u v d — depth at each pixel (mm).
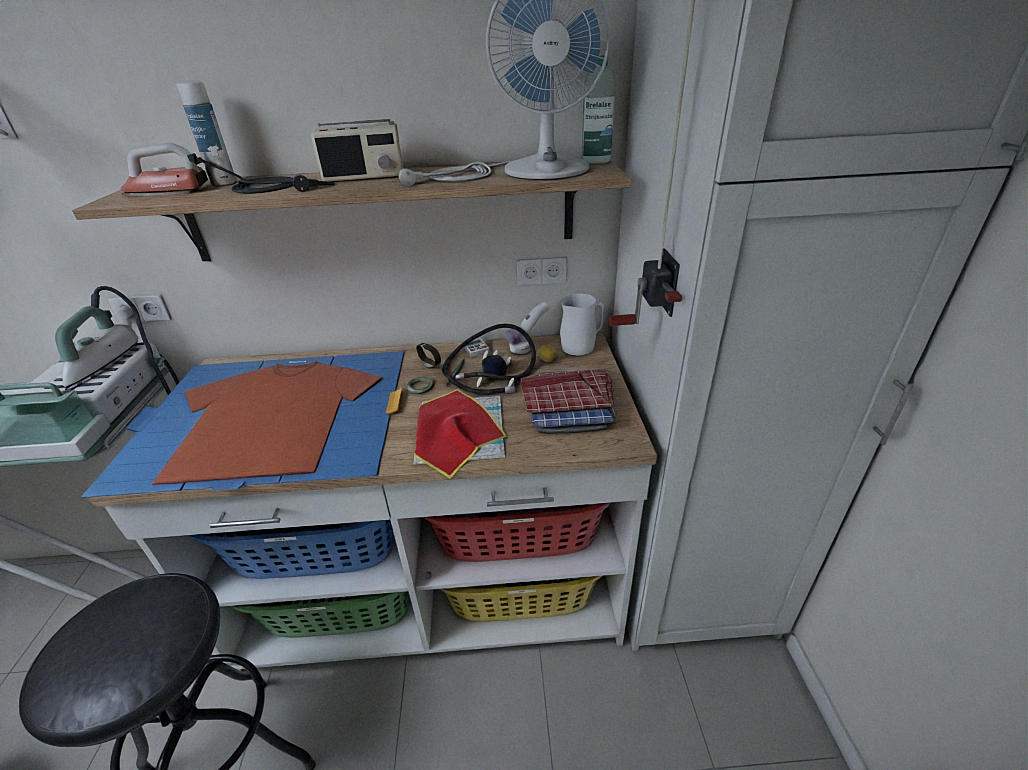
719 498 1294
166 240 1451
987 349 947
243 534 1657
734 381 1092
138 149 1185
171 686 1025
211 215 1421
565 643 1739
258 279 1531
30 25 1166
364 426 1314
